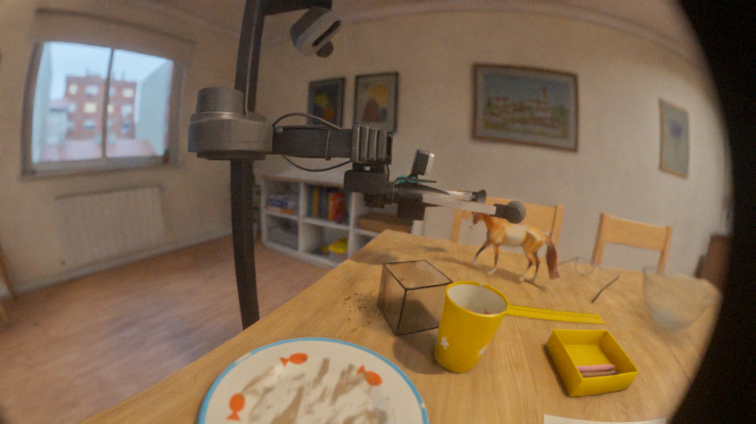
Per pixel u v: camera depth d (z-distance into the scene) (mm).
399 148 1982
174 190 2072
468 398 172
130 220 1615
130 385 639
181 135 2040
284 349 232
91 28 989
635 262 959
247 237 490
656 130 736
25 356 416
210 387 164
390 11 1756
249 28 398
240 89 426
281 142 380
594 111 1077
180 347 961
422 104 1817
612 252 1100
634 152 913
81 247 1233
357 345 243
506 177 1560
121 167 1545
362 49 1991
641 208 917
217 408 145
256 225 2608
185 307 1298
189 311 1268
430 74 1733
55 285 1048
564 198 1323
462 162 1728
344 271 471
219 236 2630
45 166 1014
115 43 1222
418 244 646
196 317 1226
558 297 326
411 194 417
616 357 134
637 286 279
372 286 415
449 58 1624
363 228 1848
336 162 2317
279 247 2311
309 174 2320
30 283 858
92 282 1264
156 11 1425
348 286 413
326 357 227
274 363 211
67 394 420
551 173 1361
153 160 1815
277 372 204
